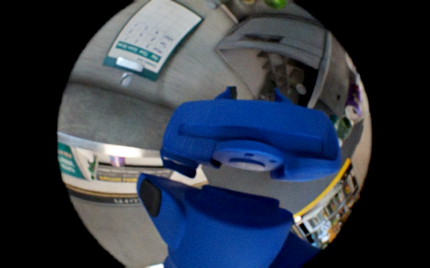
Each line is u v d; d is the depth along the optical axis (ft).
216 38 0.697
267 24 0.307
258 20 0.362
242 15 0.416
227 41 0.553
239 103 0.291
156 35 0.376
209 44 0.734
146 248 1.100
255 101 0.280
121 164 0.819
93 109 0.245
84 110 0.167
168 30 0.391
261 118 0.240
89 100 0.219
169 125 0.333
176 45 0.554
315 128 0.169
